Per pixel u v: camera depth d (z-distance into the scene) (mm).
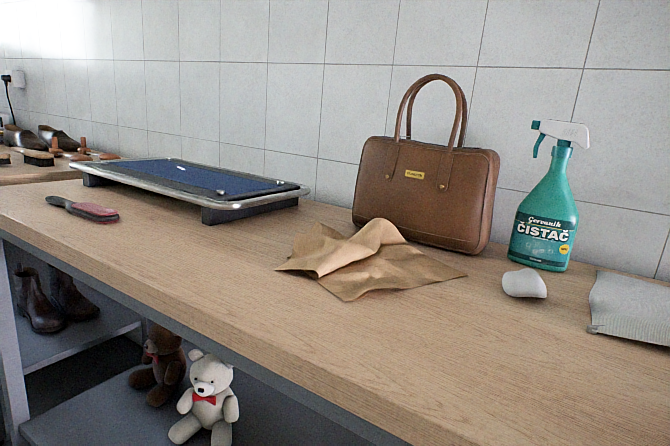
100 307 1751
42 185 1053
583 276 733
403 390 387
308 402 471
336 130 1081
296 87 1124
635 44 715
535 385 412
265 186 988
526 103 825
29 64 1935
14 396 1090
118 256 643
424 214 797
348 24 1004
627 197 763
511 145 855
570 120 789
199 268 624
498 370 431
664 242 746
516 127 843
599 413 379
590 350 487
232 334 479
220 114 1305
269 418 1214
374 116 1013
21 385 1099
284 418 1219
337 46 1032
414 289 616
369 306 549
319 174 1138
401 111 814
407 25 925
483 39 845
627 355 483
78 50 1683
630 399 403
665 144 718
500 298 610
